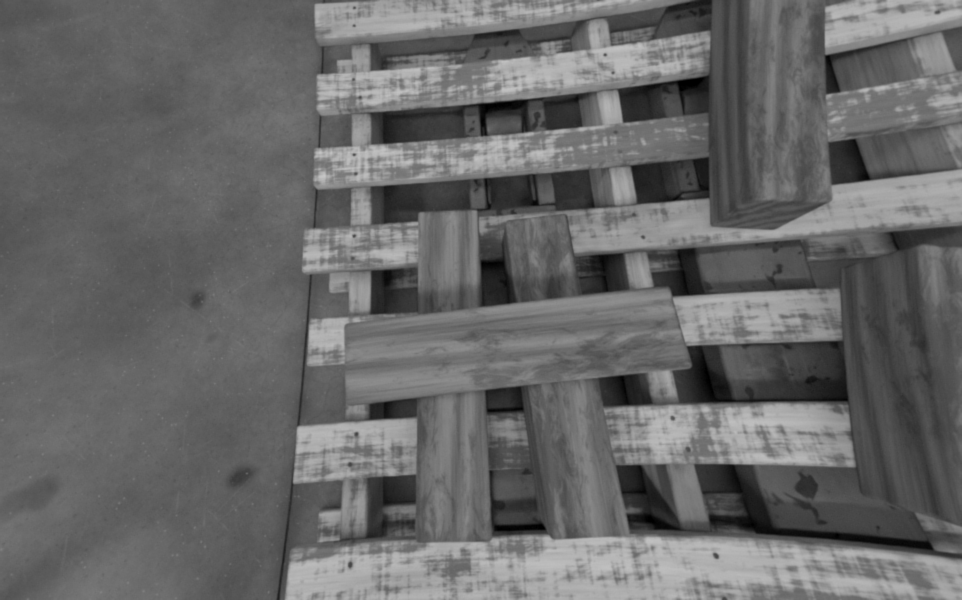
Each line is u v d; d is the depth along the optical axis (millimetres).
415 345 399
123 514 662
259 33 913
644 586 488
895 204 598
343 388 694
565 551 500
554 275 504
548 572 495
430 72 707
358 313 615
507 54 773
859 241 703
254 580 626
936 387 454
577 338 393
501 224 623
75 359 733
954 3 674
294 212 793
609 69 688
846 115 639
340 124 843
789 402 536
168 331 739
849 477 557
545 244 516
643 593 487
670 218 611
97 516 664
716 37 669
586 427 453
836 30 678
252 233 784
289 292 748
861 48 747
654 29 843
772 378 592
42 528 665
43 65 903
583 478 440
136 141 850
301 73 882
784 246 643
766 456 519
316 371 705
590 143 653
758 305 569
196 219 798
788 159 529
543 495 441
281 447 674
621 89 830
